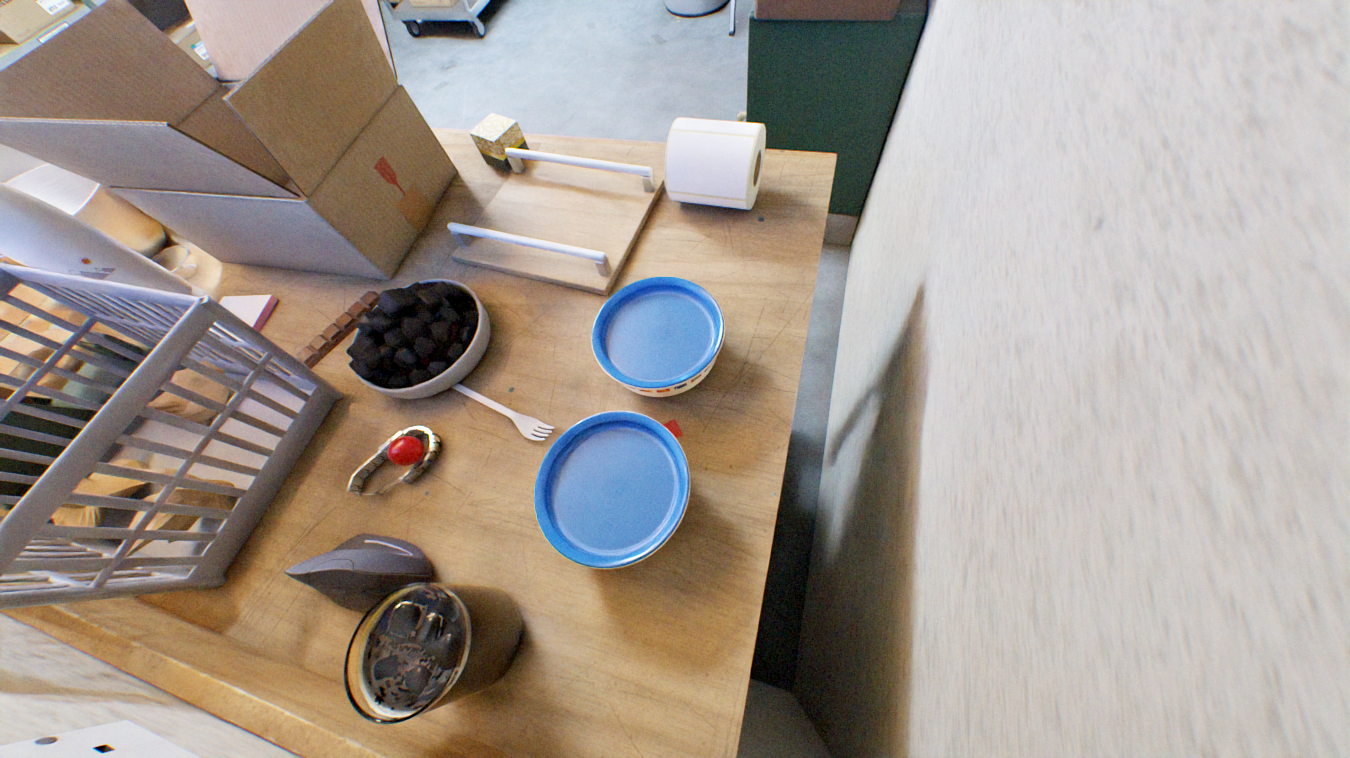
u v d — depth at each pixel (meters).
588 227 0.566
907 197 0.853
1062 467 0.272
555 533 0.351
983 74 0.555
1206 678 0.169
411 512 0.430
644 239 0.561
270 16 0.547
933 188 0.682
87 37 0.501
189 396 0.363
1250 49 0.201
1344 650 0.133
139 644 0.335
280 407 0.439
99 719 0.270
